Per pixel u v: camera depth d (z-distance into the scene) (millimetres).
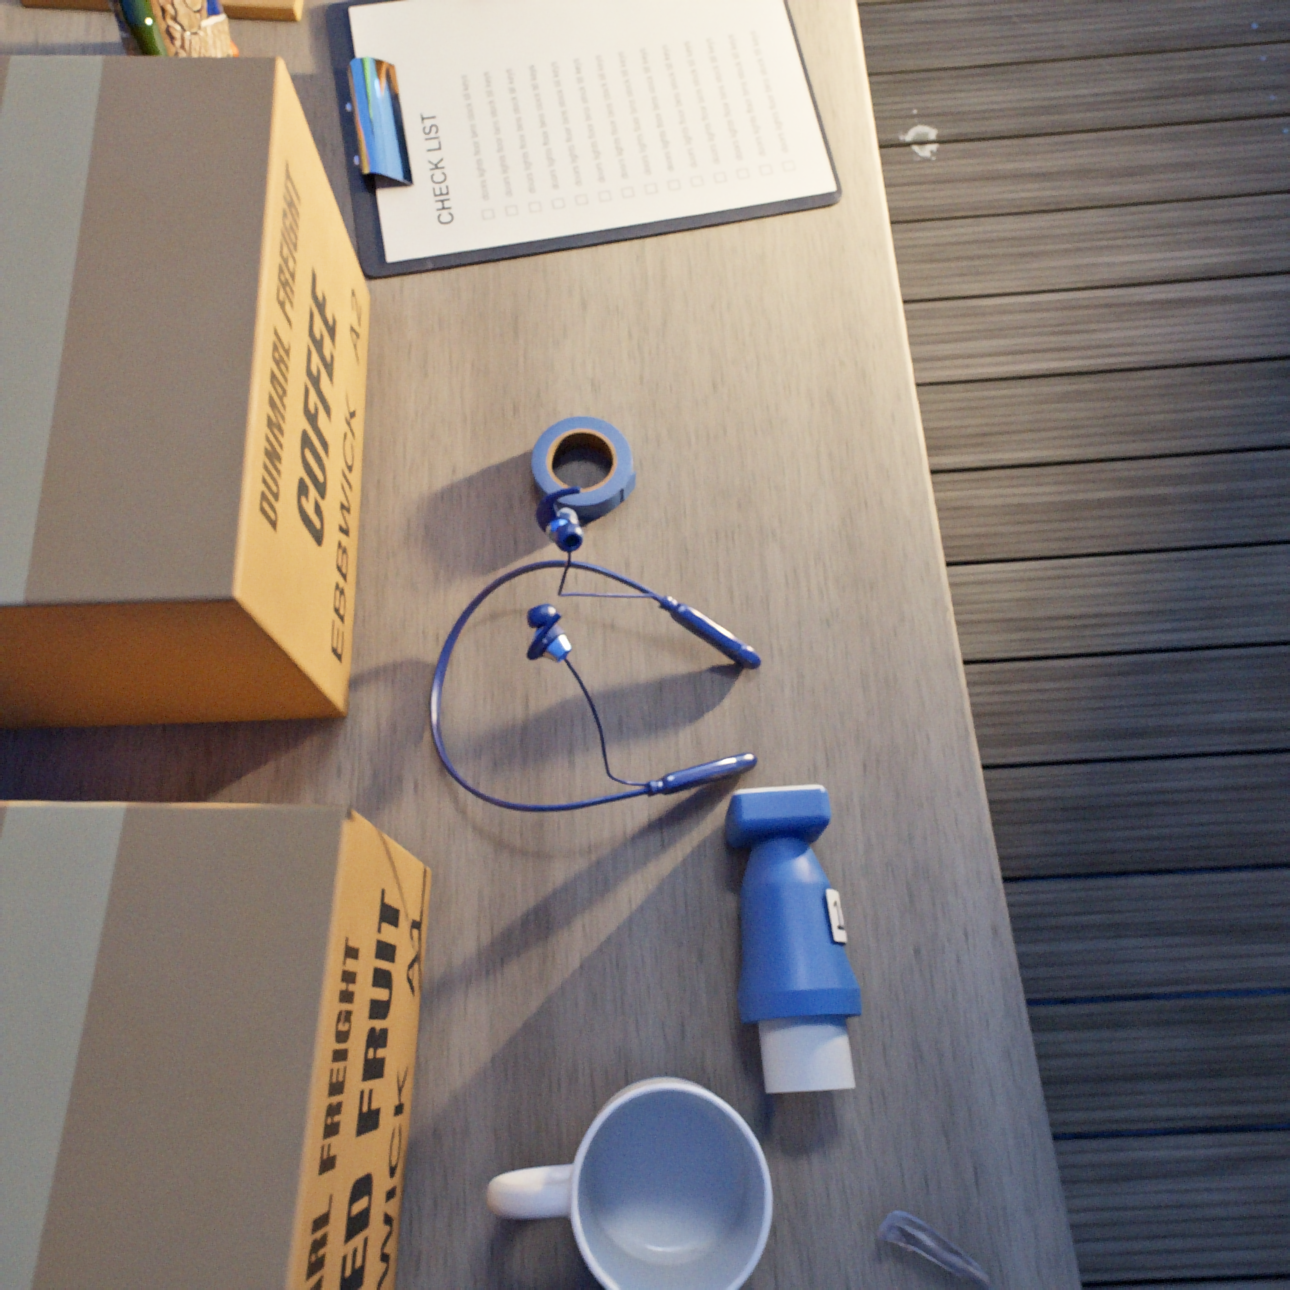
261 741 607
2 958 396
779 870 537
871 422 674
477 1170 537
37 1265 365
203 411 469
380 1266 488
